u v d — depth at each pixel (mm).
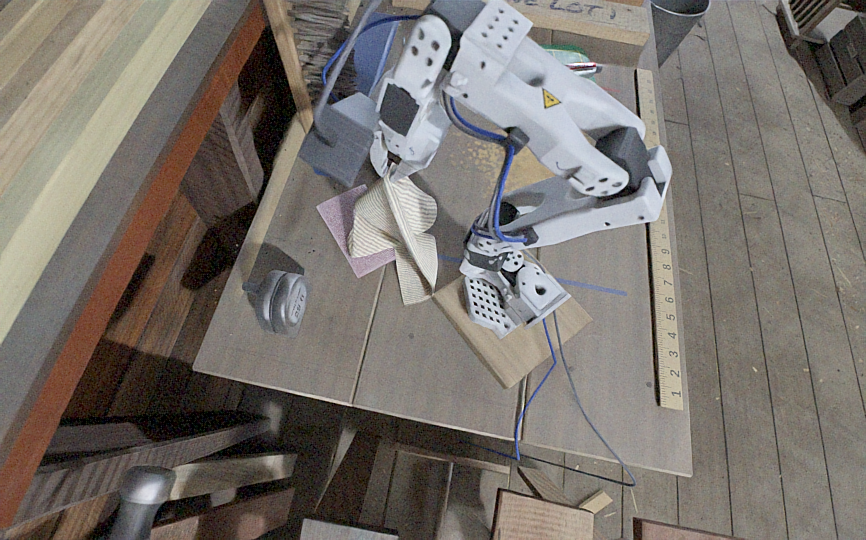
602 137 214
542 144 196
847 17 1944
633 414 393
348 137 199
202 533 715
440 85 197
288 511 1066
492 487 1114
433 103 236
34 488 228
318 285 438
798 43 1895
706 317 1335
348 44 148
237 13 224
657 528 453
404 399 393
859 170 1622
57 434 328
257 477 925
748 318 1338
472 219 477
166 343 608
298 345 412
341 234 461
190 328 689
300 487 1101
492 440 1164
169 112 193
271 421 1160
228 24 220
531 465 1140
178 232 557
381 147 280
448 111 228
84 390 434
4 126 164
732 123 1700
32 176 154
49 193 153
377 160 314
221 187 492
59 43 185
